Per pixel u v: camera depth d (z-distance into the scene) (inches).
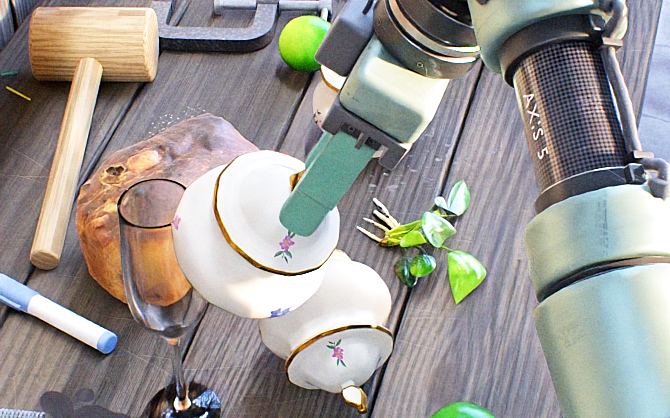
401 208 54.63
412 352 49.52
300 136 57.81
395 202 54.88
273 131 58.12
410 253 52.90
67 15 59.23
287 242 37.56
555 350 26.92
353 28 33.42
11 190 56.04
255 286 38.16
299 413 47.74
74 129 56.23
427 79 32.89
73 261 53.19
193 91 60.12
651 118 113.18
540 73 28.59
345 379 46.26
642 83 59.60
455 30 31.71
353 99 32.57
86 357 49.82
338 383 46.35
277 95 59.76
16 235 54.23
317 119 55.88
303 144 57.45
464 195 54.68
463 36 31.83
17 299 51.07
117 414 47.92
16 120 59.09
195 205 38.58
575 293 26.46
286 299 38.66
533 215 54.17
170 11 63.48
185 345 50.12
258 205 37.42
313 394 48.30
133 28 58.76
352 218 54.32
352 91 32.46
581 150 27.79
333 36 33.69
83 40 58.79
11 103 59.89
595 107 28.11
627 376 25.91
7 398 48.62
